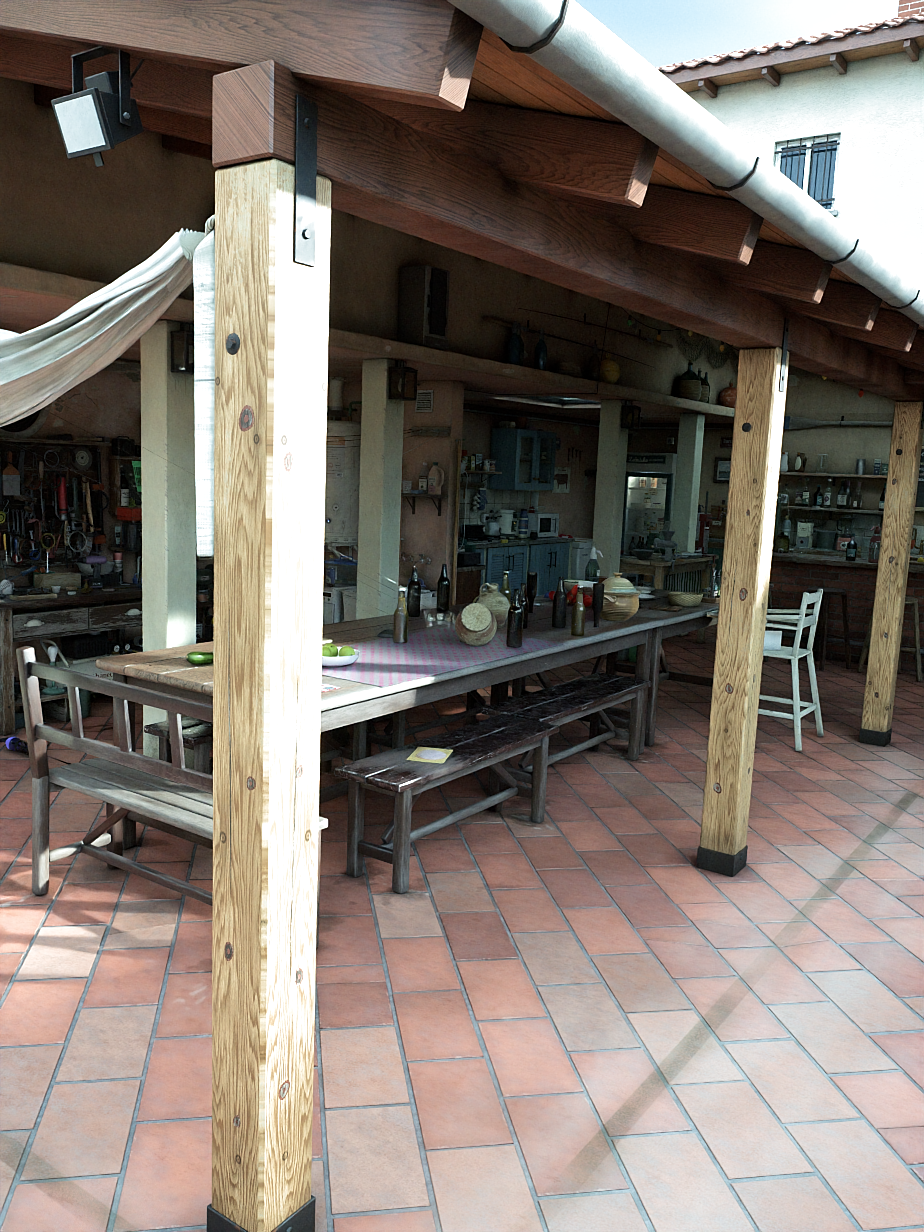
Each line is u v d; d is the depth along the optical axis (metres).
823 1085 2.716
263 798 1.847
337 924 3.547
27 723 3.570
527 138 2.163
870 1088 2.710
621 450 8.654
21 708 6.326
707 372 10.308
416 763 3.957
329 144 1.776
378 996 3.078
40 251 4.284
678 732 6.402
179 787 3.556
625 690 5.469
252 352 1.747
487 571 9.586
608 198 2.094
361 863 3.962
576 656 5.079
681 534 10.132
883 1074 2.776
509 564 9.809
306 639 1.880
